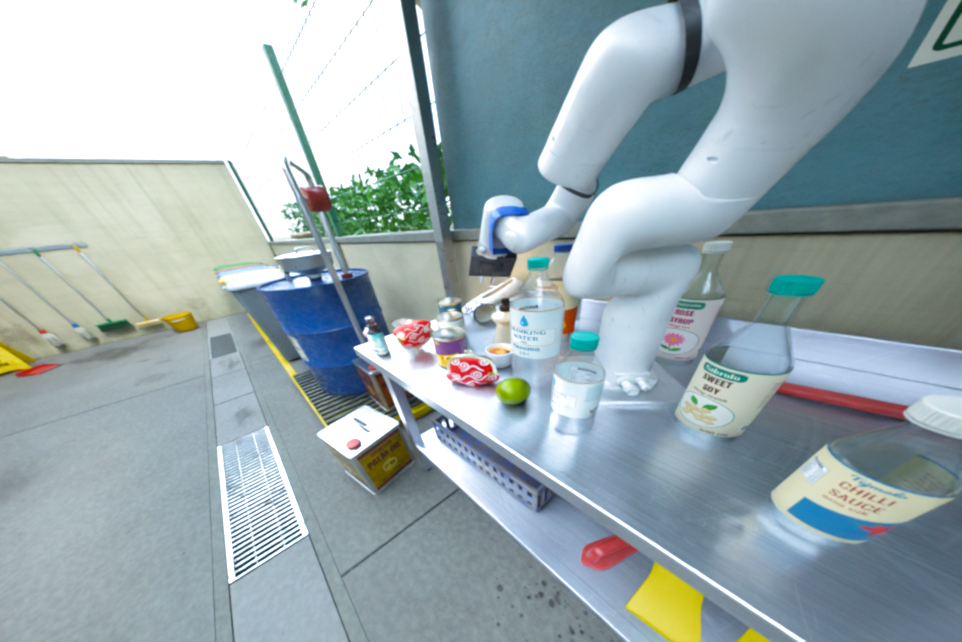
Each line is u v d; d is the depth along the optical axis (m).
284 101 1.720
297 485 1.261
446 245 1.123
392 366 0.703
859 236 0.455
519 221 0.484
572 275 0.401
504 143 0.803
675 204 0.277
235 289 1.980
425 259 1.401
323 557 0.970
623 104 0.279
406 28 0.758
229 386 2.199
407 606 0.822
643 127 0.575
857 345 0.486
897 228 0.421
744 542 0.279
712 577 0.257
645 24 0.237
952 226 0.390
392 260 1.660
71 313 3.337
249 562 1.002
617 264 0.369
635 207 0.281
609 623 0.591
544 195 0.797
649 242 0.310
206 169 3.524
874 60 0.177
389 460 1.167
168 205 3.454
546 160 0.364
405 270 1.608
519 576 0.860
